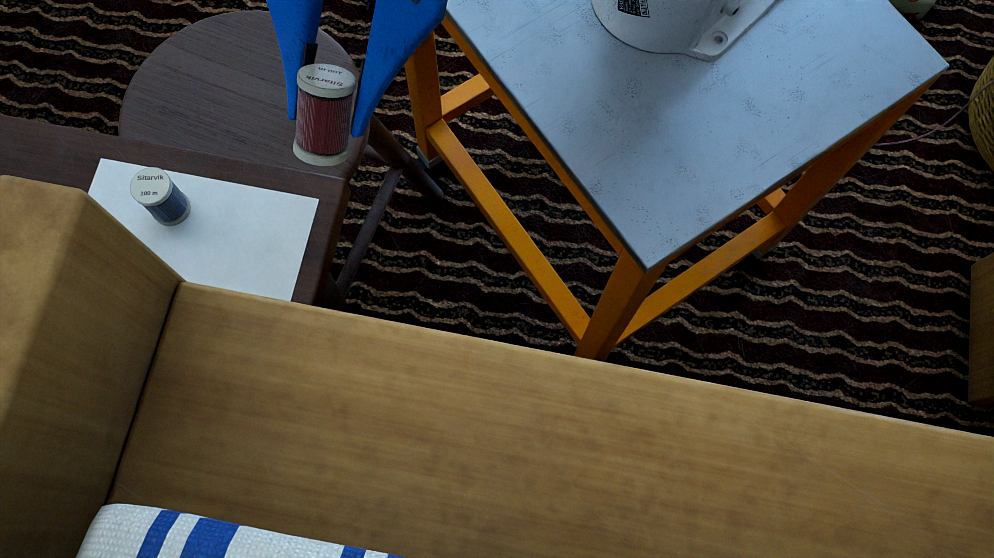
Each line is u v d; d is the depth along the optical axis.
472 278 1.411
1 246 0.154
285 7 0.410
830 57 0.848
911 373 1.377
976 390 1.342
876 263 1.433
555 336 1.383
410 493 0.190
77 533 0.179
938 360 1.385
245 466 0.191
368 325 0.202
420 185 1.353
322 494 0.190
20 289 0.151
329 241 0.623
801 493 0.192
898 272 1.429
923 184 1.480
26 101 1.493
